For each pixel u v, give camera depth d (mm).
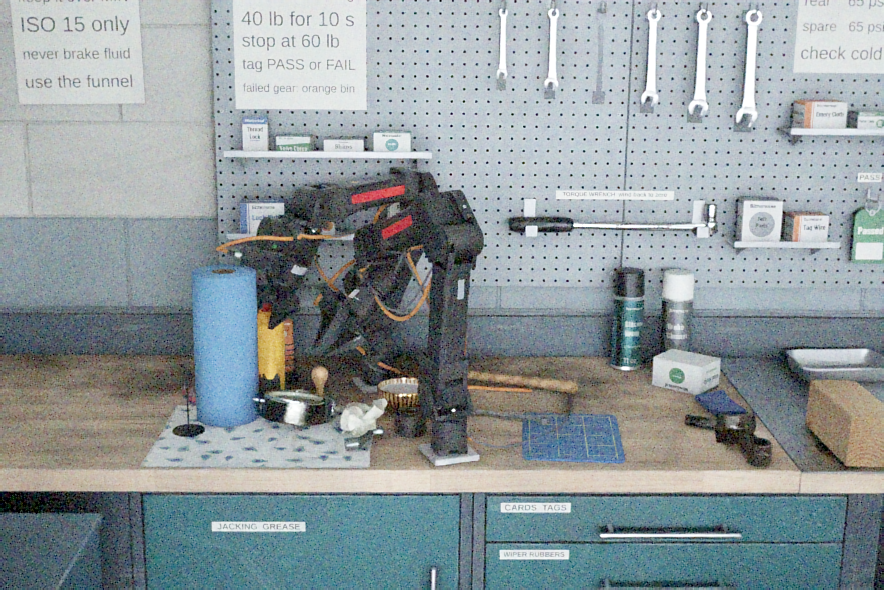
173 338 2718
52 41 2575
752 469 2117
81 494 2138
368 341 2271
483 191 2647
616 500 2161
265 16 2549
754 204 2599
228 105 2592
